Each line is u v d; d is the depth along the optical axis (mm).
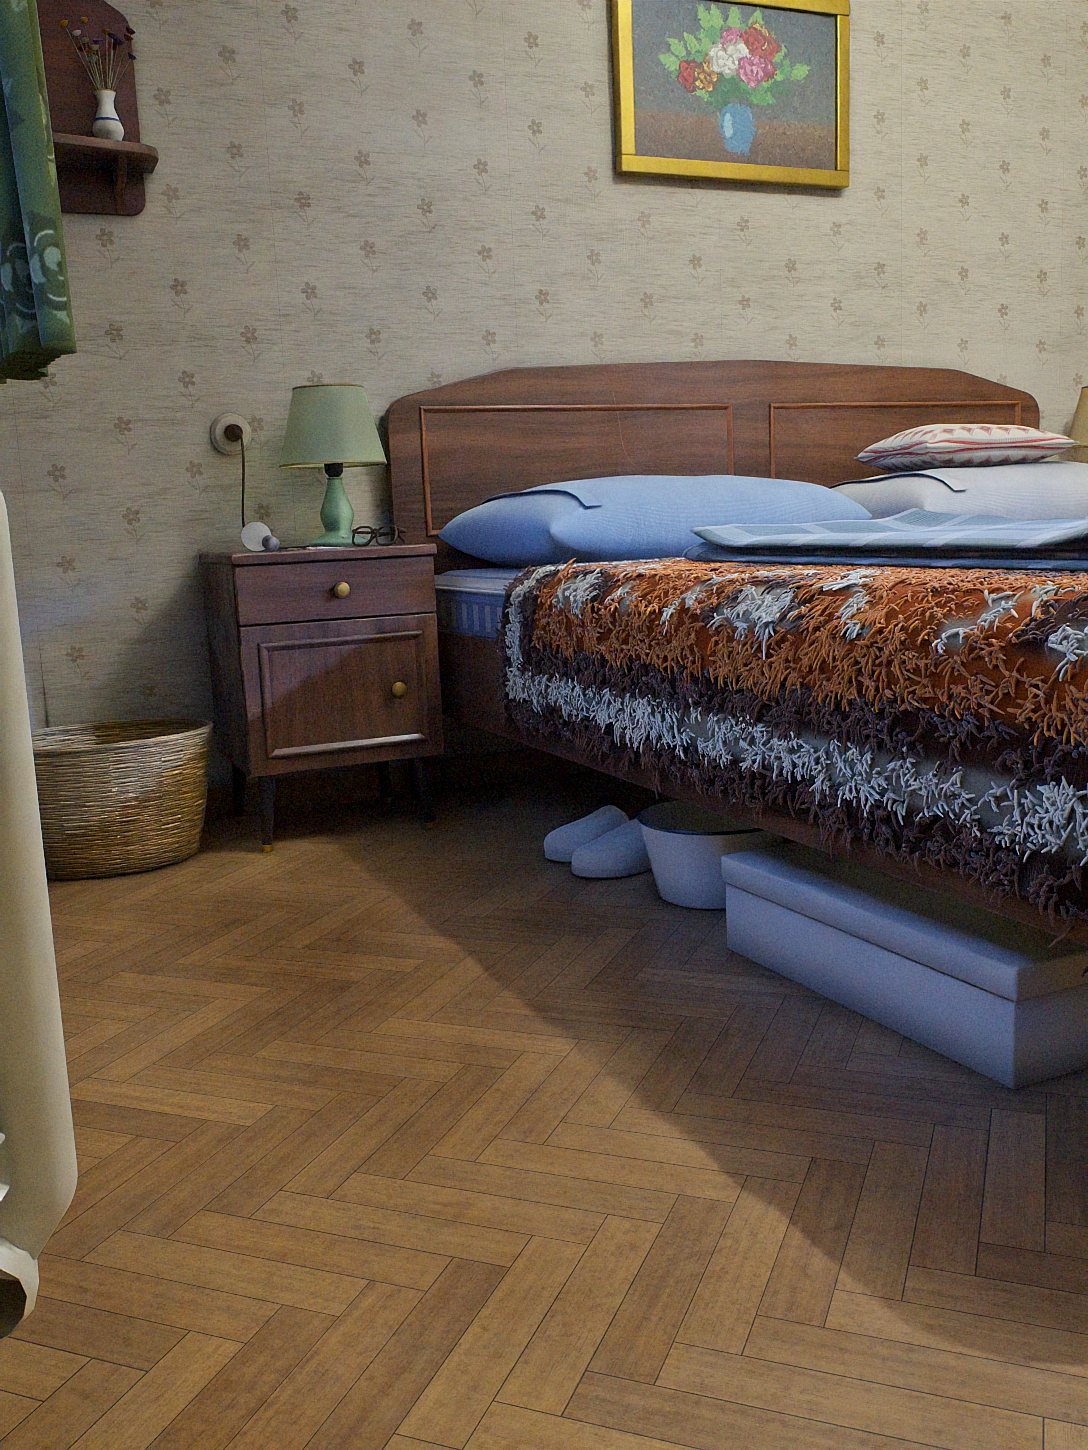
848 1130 1239
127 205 2503
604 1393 883
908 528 2168
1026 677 1125
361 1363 926
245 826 2649
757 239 3069
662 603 1740
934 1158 1178
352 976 1729
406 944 1851
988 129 3290
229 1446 848
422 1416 868
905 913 1470
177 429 2603
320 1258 1062
